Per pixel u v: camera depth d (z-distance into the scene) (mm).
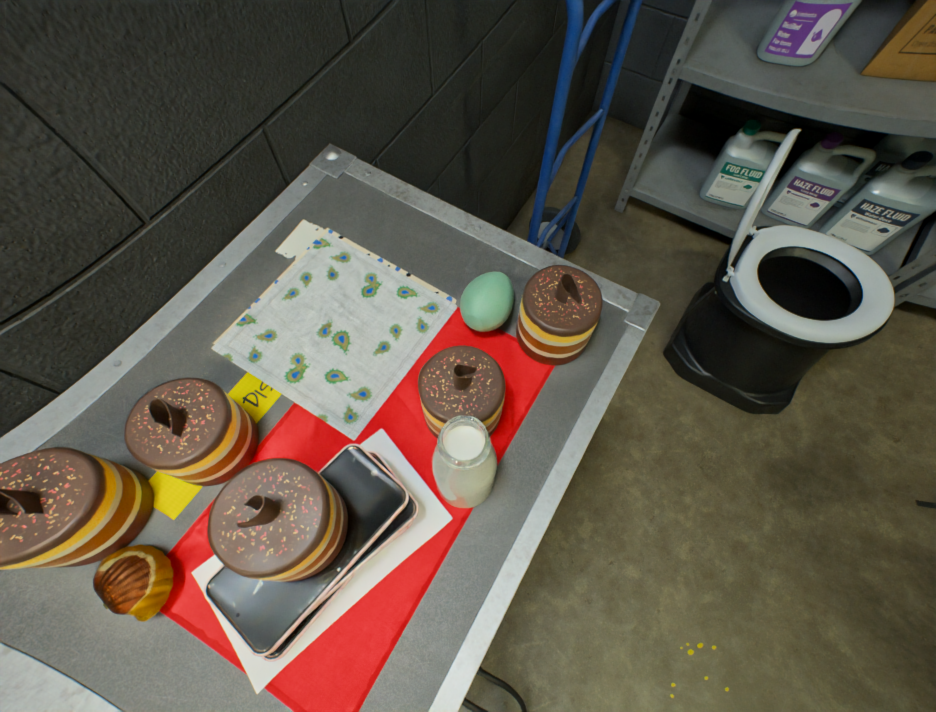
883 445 1583
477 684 1288
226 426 449
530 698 1278
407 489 462
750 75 1443
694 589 1392
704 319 1561
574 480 1512
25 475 426
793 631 1361
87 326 609
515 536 482
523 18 1225
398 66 883
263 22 627
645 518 1470
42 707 430
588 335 520
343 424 524
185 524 483
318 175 674
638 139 2140
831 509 1496
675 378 1666
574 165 2072
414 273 612
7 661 443
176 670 435
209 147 633
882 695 1324
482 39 1096
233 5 592
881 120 1368
